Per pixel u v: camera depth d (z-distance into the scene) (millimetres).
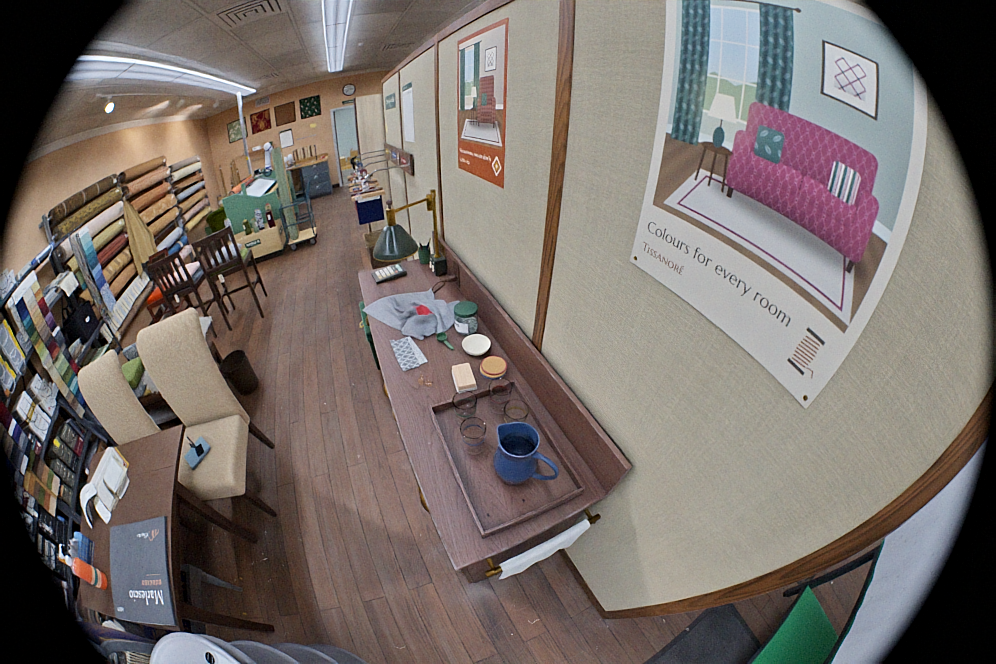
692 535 517
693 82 278
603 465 748
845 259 189
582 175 577
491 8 554
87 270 941
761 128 228
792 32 103
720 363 414
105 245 1474
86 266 920
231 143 4637
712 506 462
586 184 577
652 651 851
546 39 474
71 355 778
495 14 561
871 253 151
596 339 709
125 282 1846
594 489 770
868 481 165
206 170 4317
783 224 258
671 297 479
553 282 806
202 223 4321
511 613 1089
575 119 526
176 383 1039
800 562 250
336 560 1216
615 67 380
